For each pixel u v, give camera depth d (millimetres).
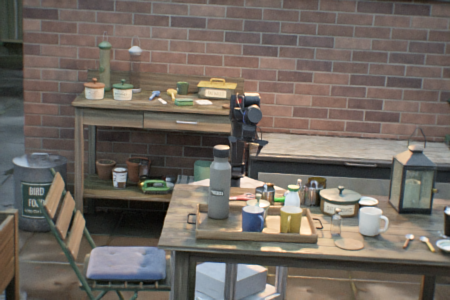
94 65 5231
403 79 5213
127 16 5148
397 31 5137
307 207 3419
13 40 9996
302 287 4440
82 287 3241
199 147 5356
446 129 5290
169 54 5203
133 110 4752
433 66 5191
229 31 5161
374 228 3125
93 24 5165
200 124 4760
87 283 3254
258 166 4734
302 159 4697
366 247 3022
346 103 5261
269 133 5187
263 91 5251
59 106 5308
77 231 3356
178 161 5382
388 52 5174
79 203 4899
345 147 4933
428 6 5093
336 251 2968
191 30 5162
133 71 5041
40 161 5009
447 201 3596
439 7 5094
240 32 5159
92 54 5214
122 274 3258
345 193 3366
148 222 5268
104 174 5166
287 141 4999
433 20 5115
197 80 5160
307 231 3127
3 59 10195
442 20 5114
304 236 3018
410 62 5185
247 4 5113
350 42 5160
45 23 5171
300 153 4749
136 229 5139
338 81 5224
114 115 4762
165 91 5181
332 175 4738
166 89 5179
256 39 5168
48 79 5262
